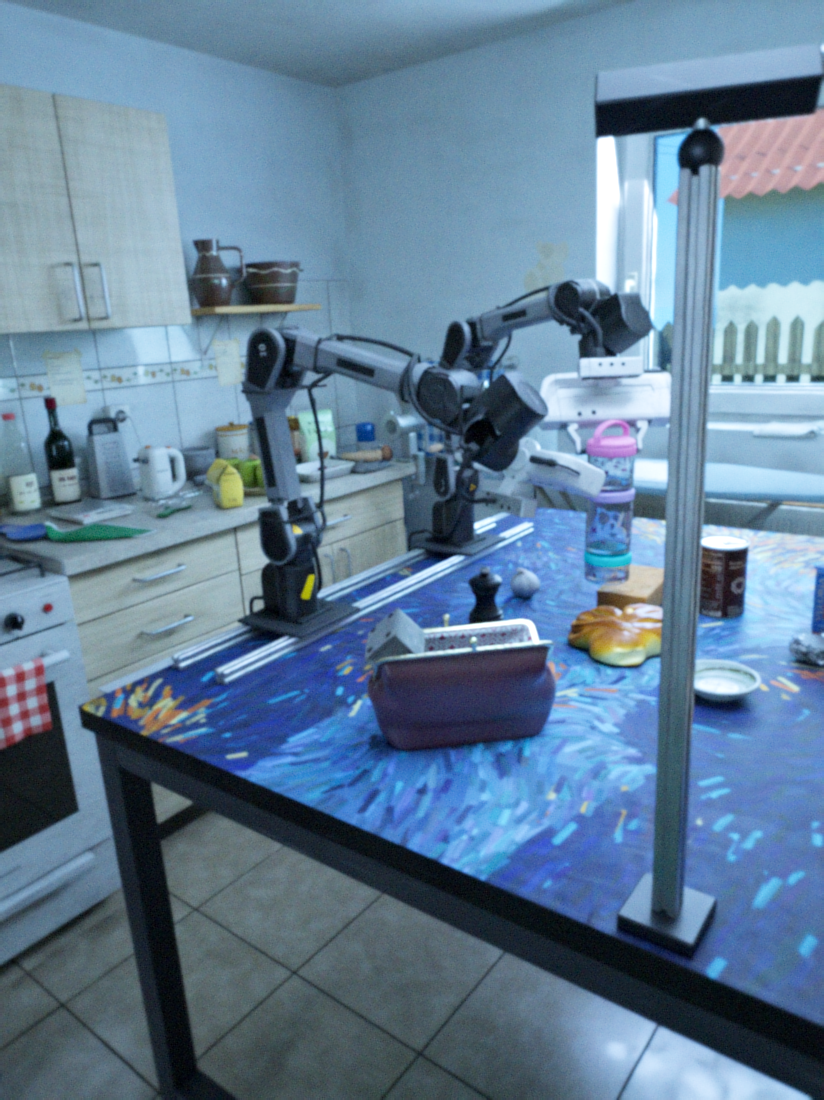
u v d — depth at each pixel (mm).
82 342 2306
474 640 850
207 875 2008
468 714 879
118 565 1865
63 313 1927
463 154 2690
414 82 2734
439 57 2649
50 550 1797
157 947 1141
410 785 833
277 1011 1599
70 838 1769
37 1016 1618
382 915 1841
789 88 446
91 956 1767
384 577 1502
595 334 1199
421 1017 1568
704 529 1708
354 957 1724
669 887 613
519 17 2327
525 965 1679
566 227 2534
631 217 2538
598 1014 1553
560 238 2555
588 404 1180
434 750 897
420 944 1750
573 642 1141
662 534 1688
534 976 1650
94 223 1958
